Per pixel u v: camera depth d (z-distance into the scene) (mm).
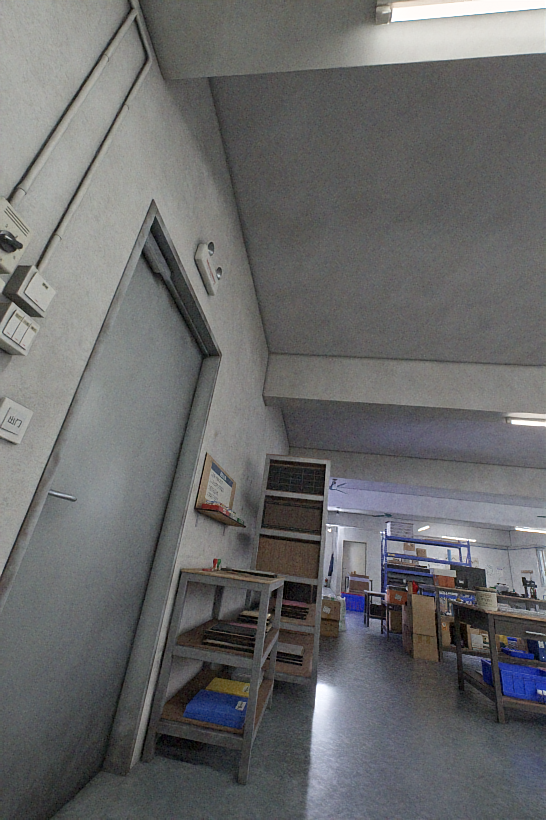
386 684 3184
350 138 1978
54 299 920
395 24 1161
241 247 2638
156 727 1622
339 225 2482
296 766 1699
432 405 3637
